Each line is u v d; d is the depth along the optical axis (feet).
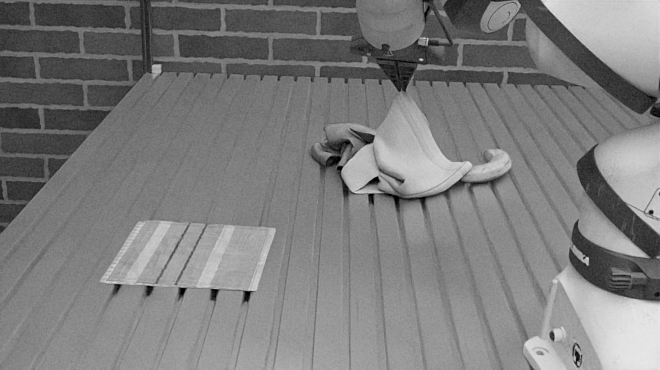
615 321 2.581
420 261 3.574
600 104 5.985
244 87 6.076
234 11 6.431
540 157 4.848
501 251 3.686
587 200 2.699
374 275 3.530
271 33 6.486
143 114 5.402
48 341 2.944
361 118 5.455
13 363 2.794
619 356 2.521
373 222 4.033
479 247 3.717
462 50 6.504
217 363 2.827
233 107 5.603
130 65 6.597
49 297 3.204
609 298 2.627
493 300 3.279
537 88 6.285
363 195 4.239
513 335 3.045
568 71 2.564
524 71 6.553
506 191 4.344
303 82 6.253
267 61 6.565
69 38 6.530
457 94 6.063
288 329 3.040
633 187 2.540
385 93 6.033
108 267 3.444
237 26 6.472
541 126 5.403
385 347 2.975
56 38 6.532
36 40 6.541
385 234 3.816
